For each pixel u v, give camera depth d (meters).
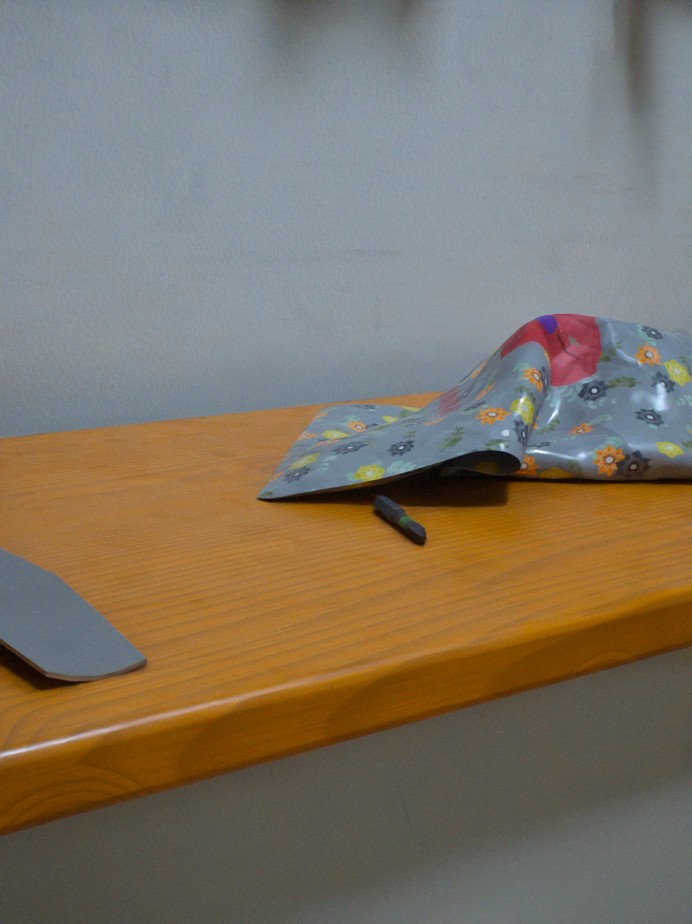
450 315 0.841
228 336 0.754
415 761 0.411
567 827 0.457
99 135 0.688
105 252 0.703
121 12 0.682
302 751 0.361
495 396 0.559
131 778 0.331
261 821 0.382
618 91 0.883
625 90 0.886
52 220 0.683
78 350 0.705
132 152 0.700
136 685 0.351
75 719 0.330
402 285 0.815
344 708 0.365
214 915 0.379
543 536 0.496
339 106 0.765
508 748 0.433
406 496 0.551
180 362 0.740
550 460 0.574
